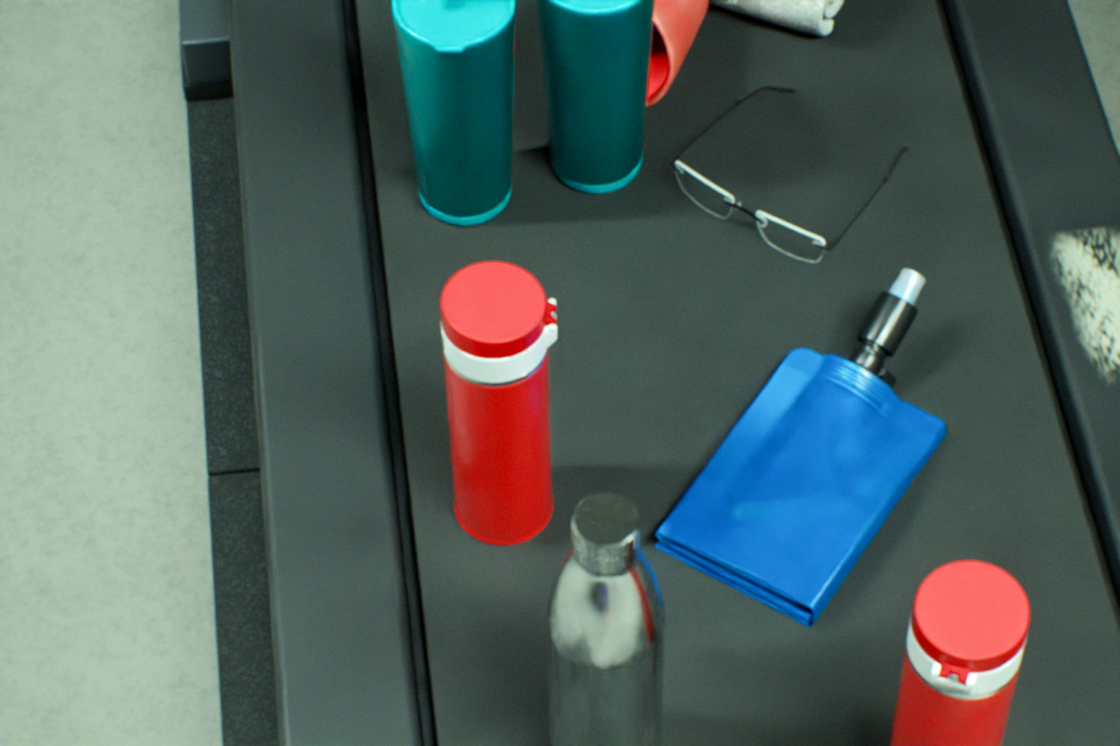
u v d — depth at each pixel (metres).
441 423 1.900
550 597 1.592
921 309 1.953
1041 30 2.101
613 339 1.942
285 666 1.770
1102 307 1.936
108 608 1.990
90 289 2.172
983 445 1.880
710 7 2.139
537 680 1.774
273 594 1.805
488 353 1.669
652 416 1.900
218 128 2.267
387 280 1.978
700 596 1.810
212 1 2.259
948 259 1.981
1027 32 2.100
